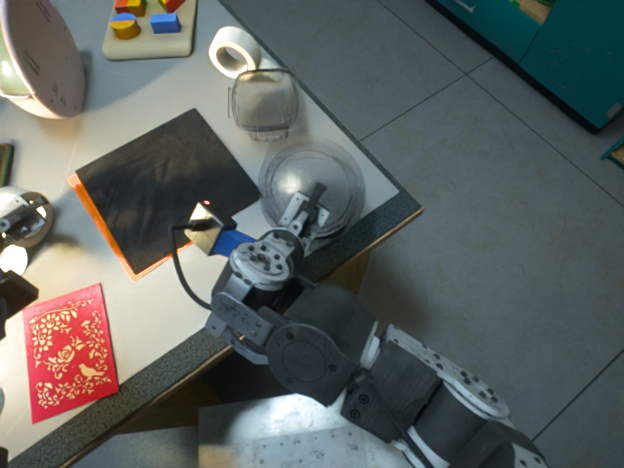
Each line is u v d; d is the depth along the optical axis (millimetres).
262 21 1974
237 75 748
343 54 1882
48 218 625
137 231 628
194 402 982
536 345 1340
